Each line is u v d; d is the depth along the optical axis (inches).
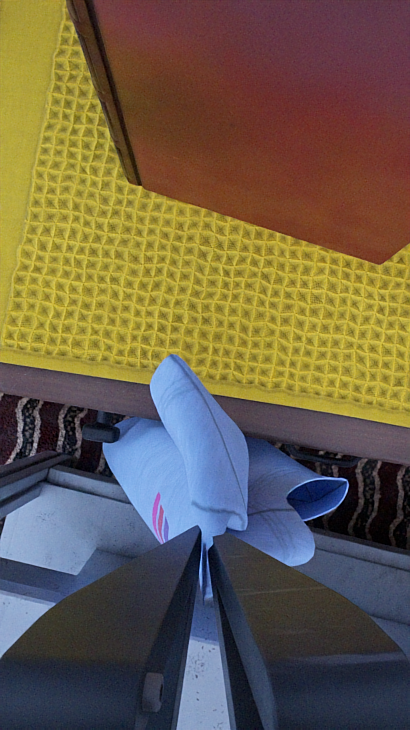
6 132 11.55
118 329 11.29
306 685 2.44
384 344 11.48
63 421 31.35
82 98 11.68
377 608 25.40
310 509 12.18
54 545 25.08
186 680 10.96
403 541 31.53
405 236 9.71
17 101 11.61
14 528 25.49
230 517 5.24
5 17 11.76
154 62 6.90
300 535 6.98
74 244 11.40
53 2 11.83
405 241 9.92
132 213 11.51
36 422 31.28
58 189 11.49
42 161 11.53
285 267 11.52
